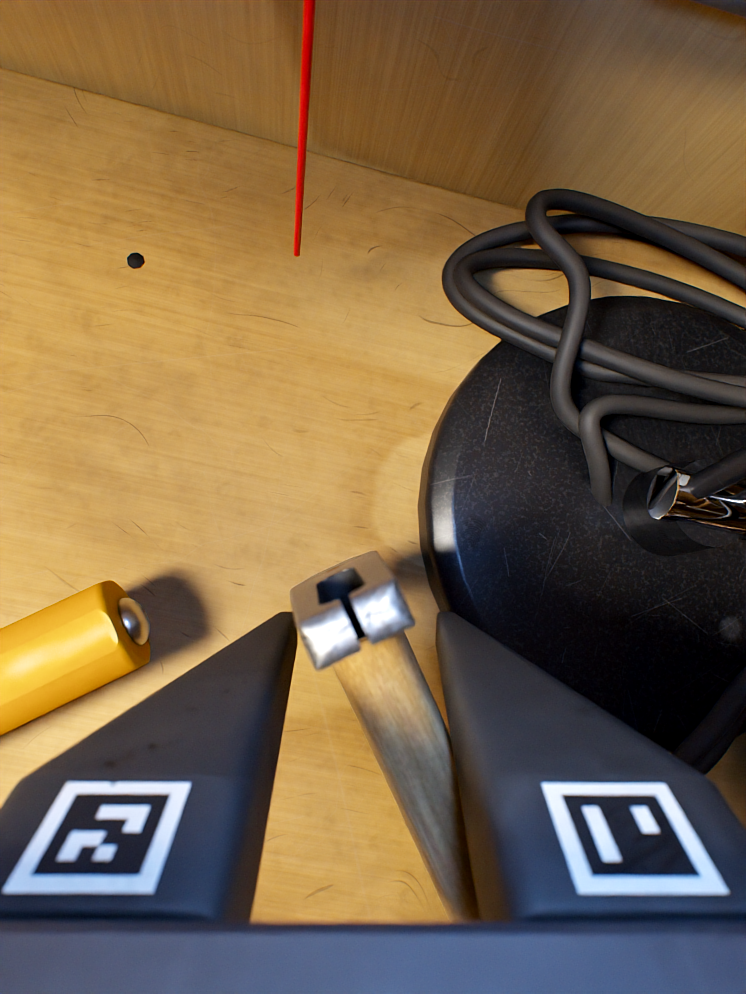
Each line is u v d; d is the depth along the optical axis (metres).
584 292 0.212
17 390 0.233
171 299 0.244
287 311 0.249
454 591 0.227
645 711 0.228
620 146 0.229
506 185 0.261
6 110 0.246
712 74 0.194
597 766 0.100
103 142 0.249
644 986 0.062
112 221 0.245
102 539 0.230
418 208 0.262
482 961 0.064
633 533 0.230
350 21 0.201
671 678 0.230
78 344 0.238
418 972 0.063
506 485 0.231
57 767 0.100
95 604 0.191
